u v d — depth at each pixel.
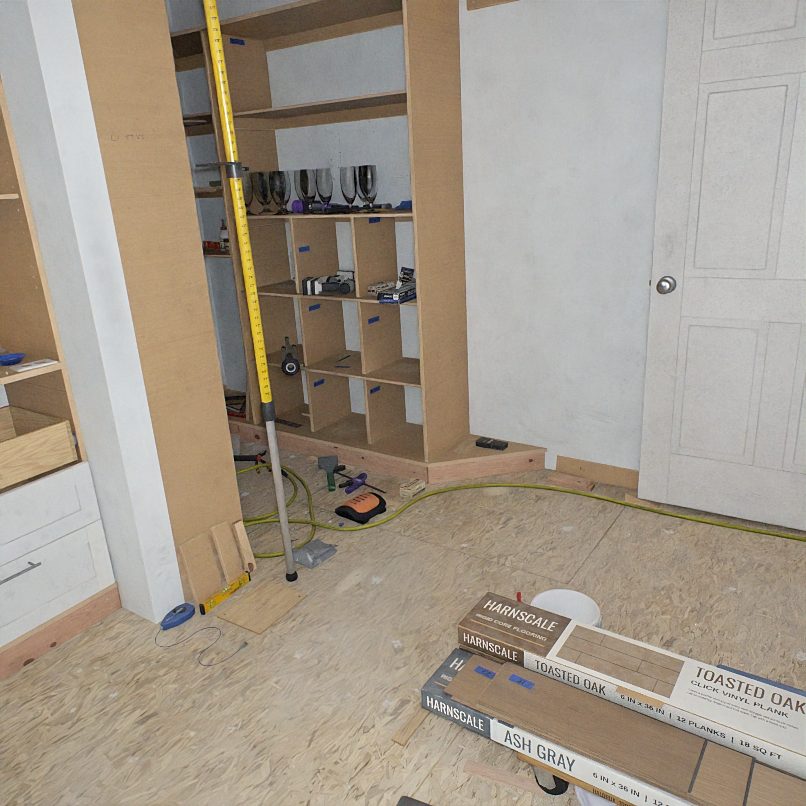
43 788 1.683
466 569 2.484
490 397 3.324
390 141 3.216
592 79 2.634
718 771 1.356
